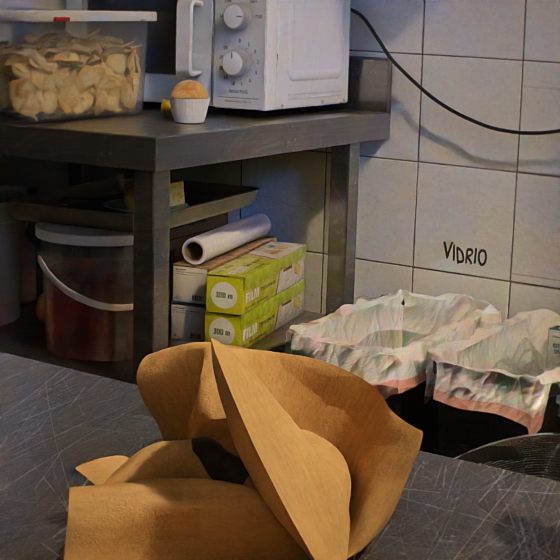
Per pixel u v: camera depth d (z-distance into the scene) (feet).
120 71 6.917
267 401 1.565
